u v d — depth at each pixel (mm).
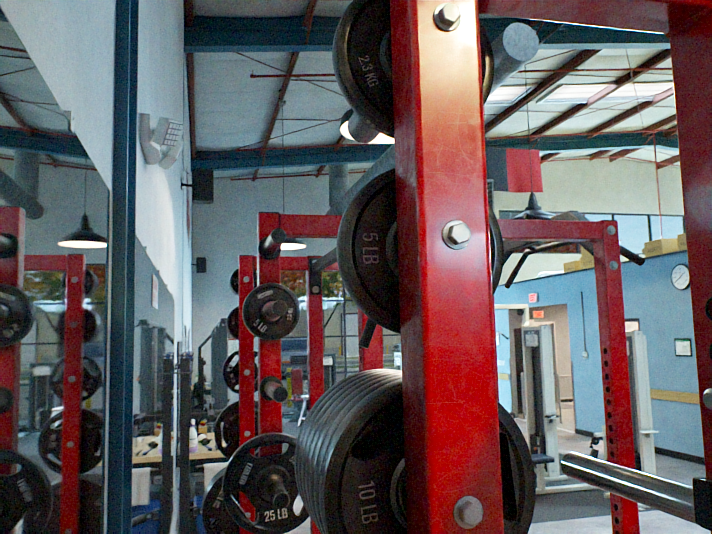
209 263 15178
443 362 609
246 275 3379
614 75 11575
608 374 2610
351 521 662
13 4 676
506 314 14368
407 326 653
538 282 13014
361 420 672
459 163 637
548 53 10155
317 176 15985
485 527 600
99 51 1253
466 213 632
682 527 5998
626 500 2481
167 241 3888
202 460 5512
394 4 699
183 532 4961
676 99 795
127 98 1485
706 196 748
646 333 9864
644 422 6794
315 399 3393
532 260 17274
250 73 9535
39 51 786
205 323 14998
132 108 1688
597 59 10696
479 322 622
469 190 636
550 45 8876
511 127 14109
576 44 8952
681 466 8669
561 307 17326
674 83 799
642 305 9954
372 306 690
